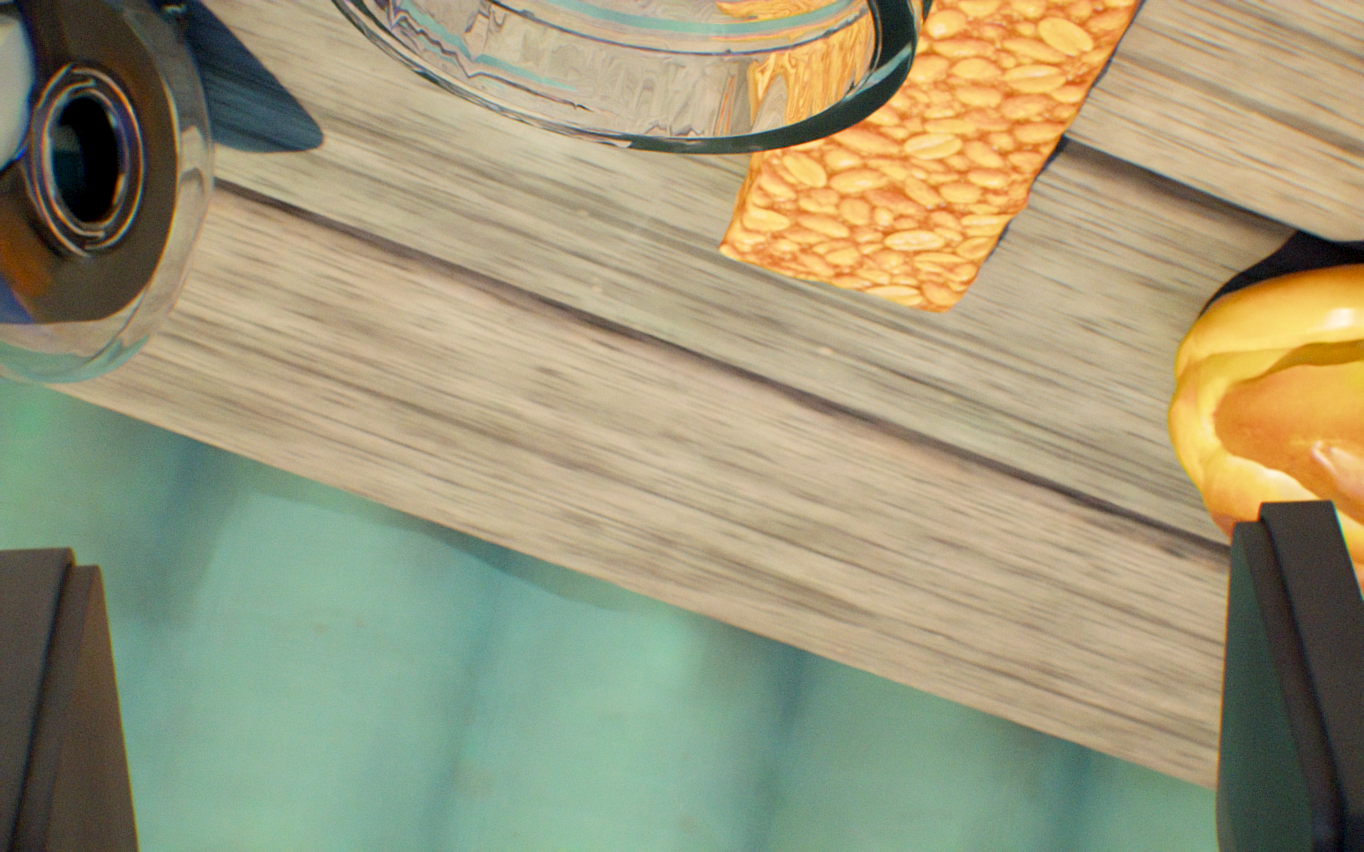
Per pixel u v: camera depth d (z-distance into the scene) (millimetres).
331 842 852
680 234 716
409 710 870
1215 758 898
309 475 855
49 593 273
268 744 862
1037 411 752
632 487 825
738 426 787
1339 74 619
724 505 824
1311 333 660
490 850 881
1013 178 643
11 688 263
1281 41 614
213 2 673
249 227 750
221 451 885
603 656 902
